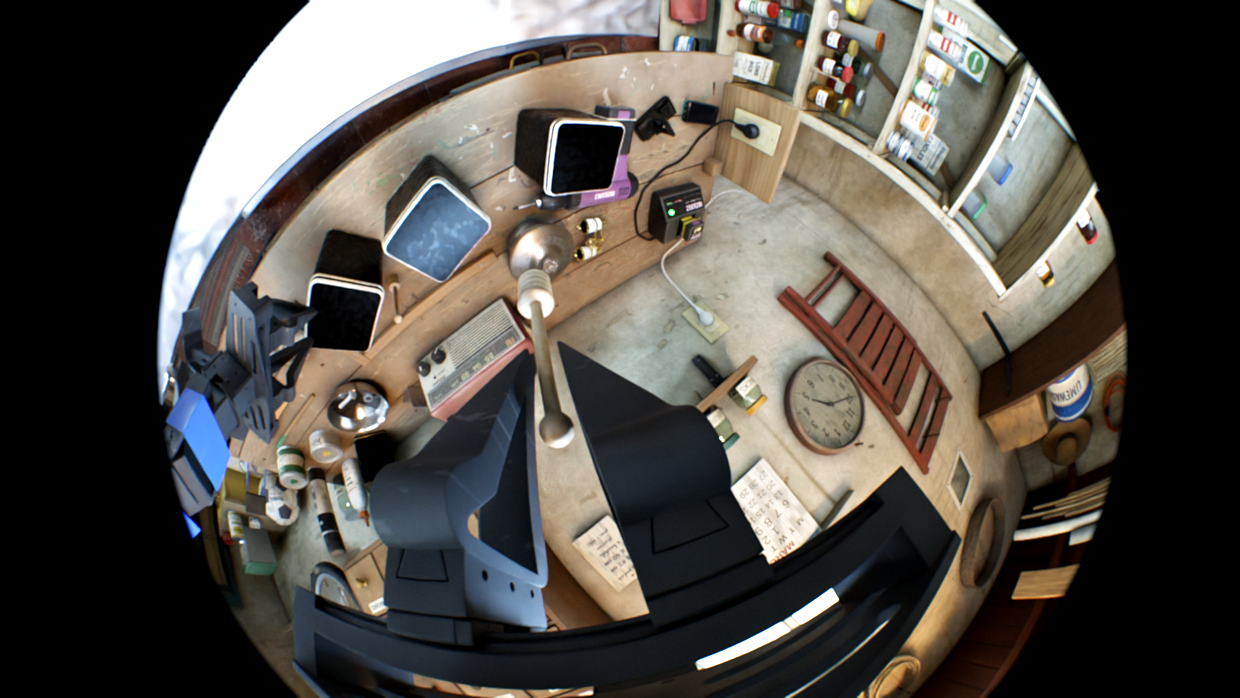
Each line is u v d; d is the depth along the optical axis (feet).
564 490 1.845
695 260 2.759
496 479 0.173
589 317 2.462
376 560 0.982
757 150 1.565
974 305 1.975
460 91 1.117
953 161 1.284
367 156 0.541
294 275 0.535
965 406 1.970
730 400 2.134
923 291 2.751
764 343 2.349
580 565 1.604
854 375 2.151
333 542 0.858
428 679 0.573
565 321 2.447
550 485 1.857
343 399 1.117
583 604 1.322
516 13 0.439
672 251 2.709
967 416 1.909
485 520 0.210
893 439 1.913
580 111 1.061
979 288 1.799
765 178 1.689
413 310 1.230
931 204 1.459
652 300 2.537
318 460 1.012
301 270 0.560
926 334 2.424
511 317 1.623
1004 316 1.507
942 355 2.292
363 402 1.277
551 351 2.321
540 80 0.799
